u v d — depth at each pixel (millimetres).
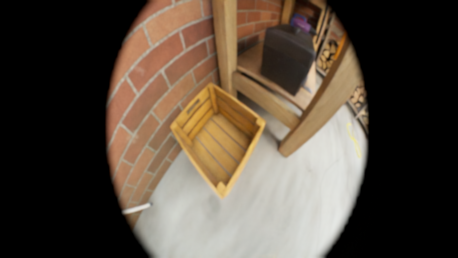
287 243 281
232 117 513
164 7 124
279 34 232
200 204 379
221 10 218
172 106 333
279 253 262
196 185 418
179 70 291
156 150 328
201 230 323
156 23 134
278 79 346
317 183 396
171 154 429
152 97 236
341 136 522
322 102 188
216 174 436
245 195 404
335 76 126
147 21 106
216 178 427
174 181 416
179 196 385
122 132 155
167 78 262
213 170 444
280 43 248
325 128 560
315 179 408
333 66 136
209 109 538
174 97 325
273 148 505
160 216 317
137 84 168
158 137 319
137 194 256
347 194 302
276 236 307
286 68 291
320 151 481
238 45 504
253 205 382
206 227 332
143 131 242
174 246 258
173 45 222
